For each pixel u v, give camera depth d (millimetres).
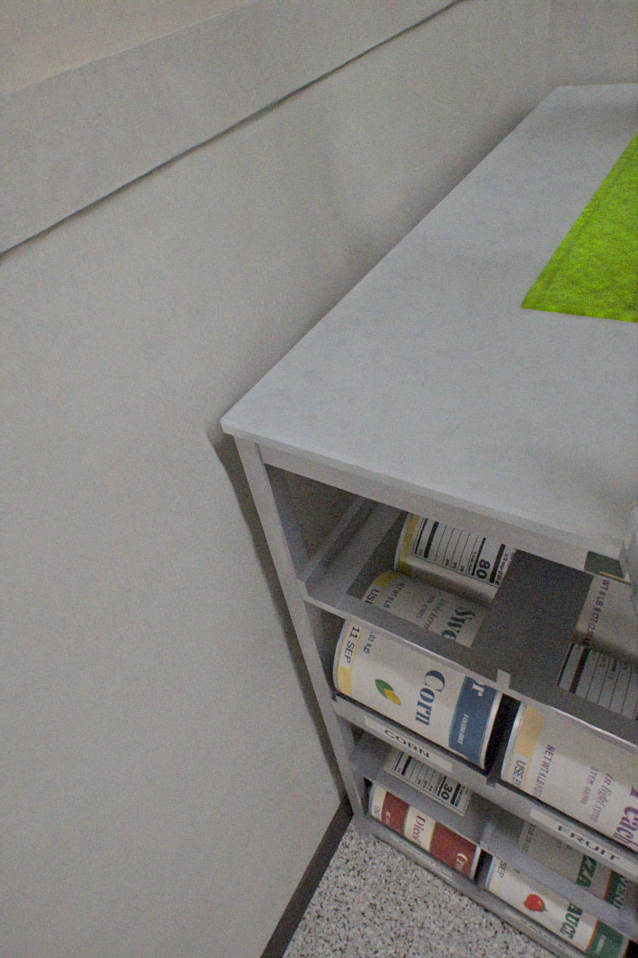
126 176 356
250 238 473
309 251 545
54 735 439
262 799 785
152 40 346
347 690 687
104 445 406
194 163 405
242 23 399
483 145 819
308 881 1024
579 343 448
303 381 475
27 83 302
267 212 482
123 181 355
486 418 406
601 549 326
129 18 338
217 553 551
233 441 526
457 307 514
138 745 528
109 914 560
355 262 618
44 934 489
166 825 603
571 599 538
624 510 331
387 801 948
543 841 850
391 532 925
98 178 341
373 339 501
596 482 349
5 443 344
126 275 384
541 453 373
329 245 569
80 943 534
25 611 388
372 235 632
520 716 570
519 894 847
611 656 637
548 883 744
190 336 447
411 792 844
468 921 1007
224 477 529
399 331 503
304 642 666
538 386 420
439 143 706
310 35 458
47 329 347
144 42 346
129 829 551
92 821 502
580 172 676
